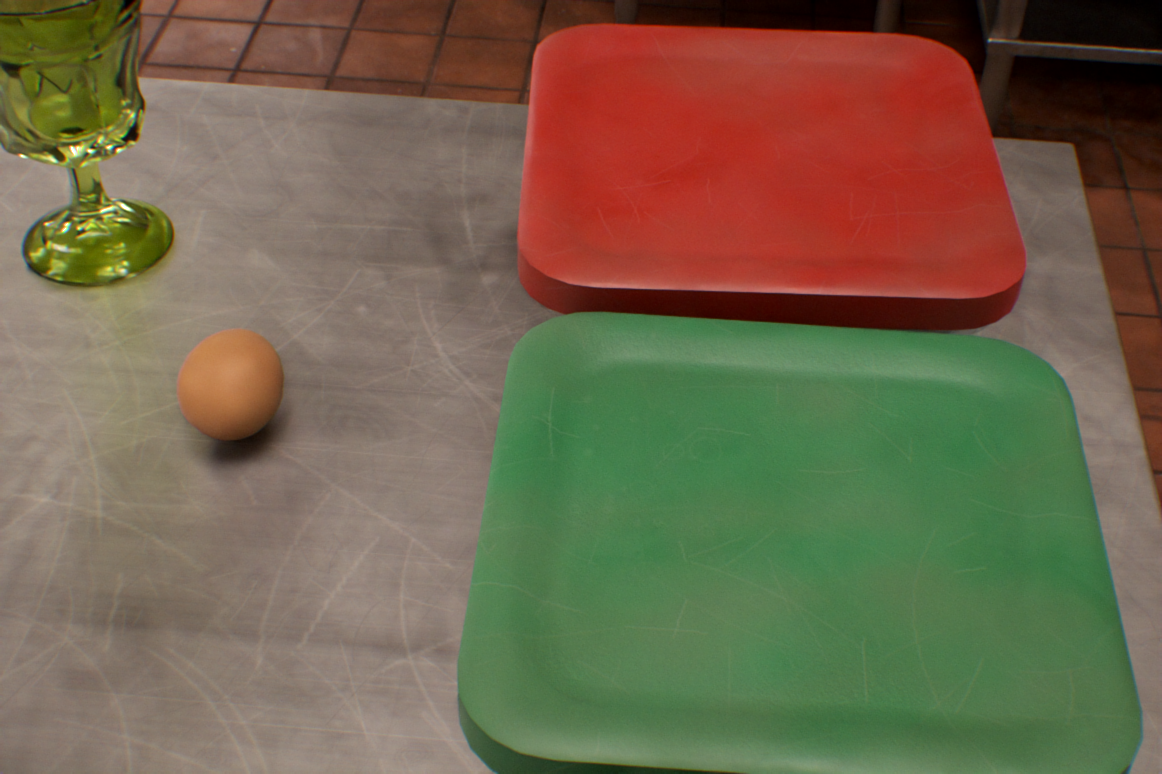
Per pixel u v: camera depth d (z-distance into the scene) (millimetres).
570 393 546
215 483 675
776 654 466
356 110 893
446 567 645
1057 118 2629
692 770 433
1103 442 712
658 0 2878
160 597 628
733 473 520
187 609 624
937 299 589
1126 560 660
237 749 577
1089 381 743
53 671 600
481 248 802
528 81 2659
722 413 542
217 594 630
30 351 733
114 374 724
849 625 475
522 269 604
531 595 477
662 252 607
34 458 683
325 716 589
